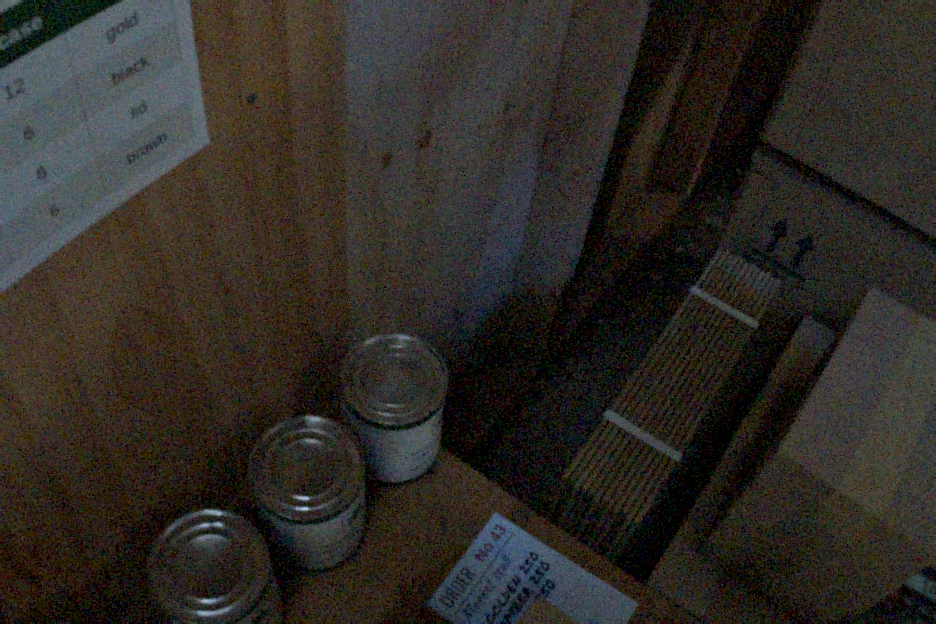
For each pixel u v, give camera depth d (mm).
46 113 343
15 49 310
